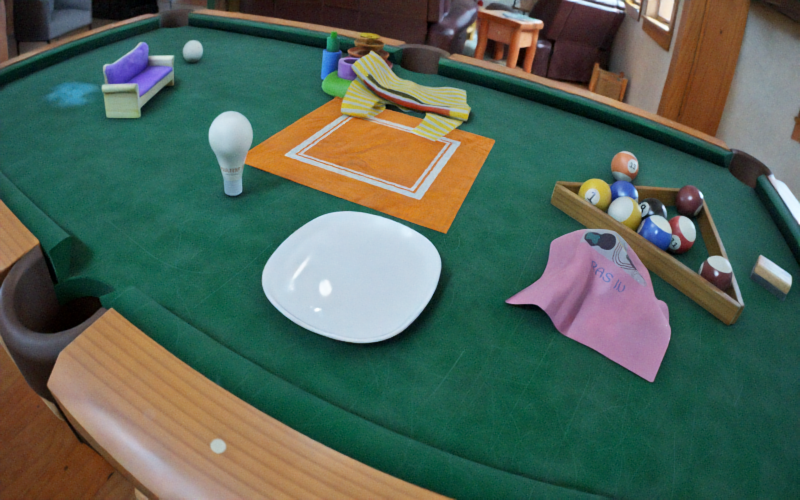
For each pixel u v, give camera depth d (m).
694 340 0.453
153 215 0.525
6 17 4.474
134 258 0.452
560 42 4.248
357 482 0.250
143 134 0.709
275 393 0.305
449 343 0.430
